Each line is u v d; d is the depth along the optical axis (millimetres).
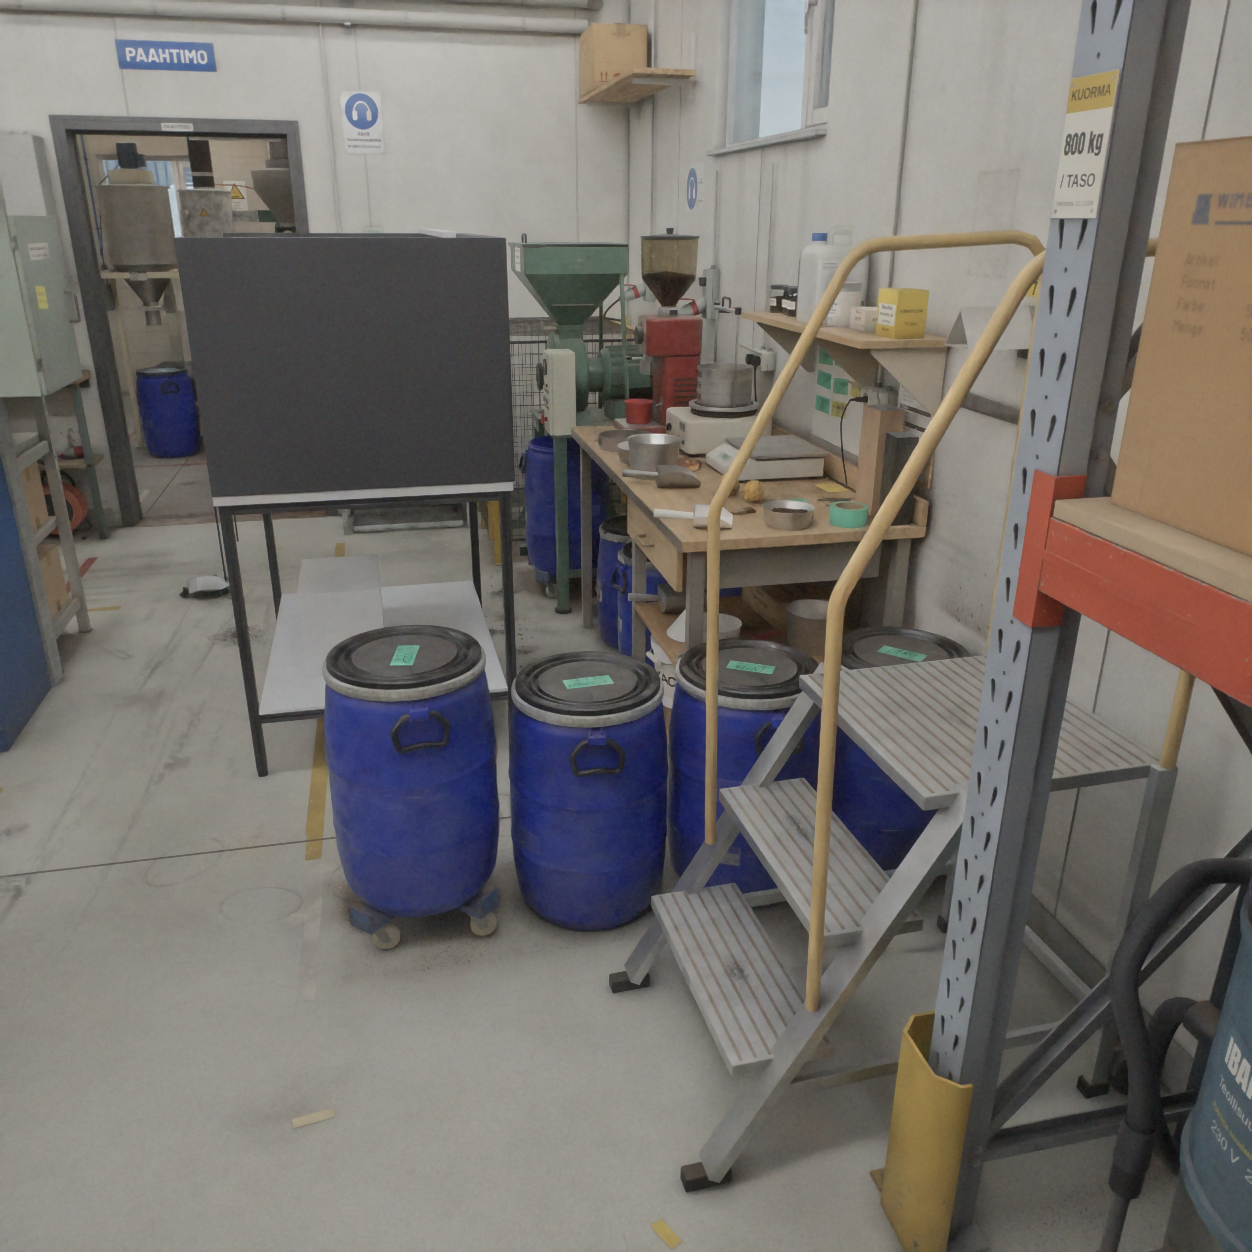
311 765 3347
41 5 4911
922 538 2927
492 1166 1930
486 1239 1792
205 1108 2053
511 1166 1930
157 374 7438
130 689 3882
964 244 1939
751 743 2446
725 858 2562
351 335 2850
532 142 5693
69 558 4293
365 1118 2032
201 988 2374
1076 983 2109
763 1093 1837
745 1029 1916
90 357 5588
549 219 5857
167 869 2808
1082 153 1184
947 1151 1648
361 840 2353
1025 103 2318
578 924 2539
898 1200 1777
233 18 5181
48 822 3024
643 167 5547
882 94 2948
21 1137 1987
